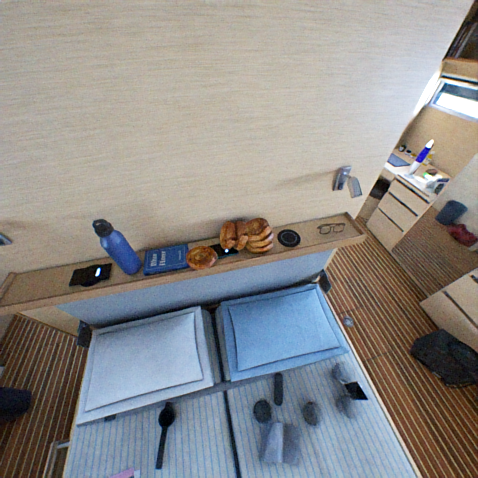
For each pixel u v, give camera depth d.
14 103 0.354
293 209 0.807
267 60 0.412
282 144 0.579
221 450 0.710
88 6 0.292
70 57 0.331
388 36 0.422
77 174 0.492
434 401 1.201
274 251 0.771
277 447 0.682
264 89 0.456
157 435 0.734
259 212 0.773
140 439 0.724
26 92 0.348
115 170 0.513
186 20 0.335
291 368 0.899
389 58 0.458
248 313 0.981
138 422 0.760
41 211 0.539
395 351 1.422
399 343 1.459
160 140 0.487
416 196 1.627
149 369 0.798
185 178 0.587
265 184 0.678
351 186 0.666
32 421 1.127
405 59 0.467
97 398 0.743
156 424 0.758
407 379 1.295
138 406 0.762
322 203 0.822
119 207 0.601
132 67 0.366
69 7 0.287
